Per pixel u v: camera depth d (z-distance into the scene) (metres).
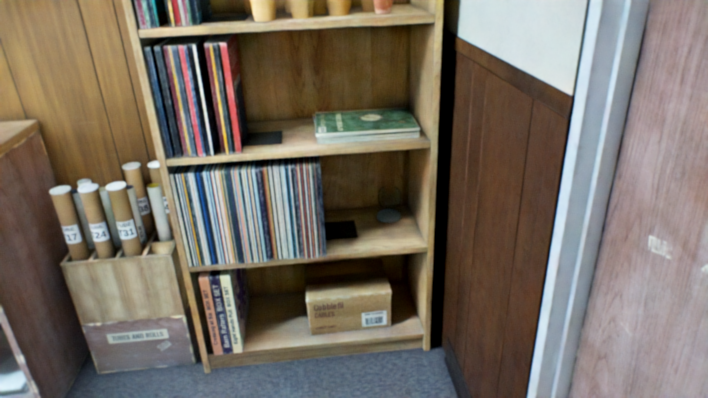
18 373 1.683
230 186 1.487
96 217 1.568
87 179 1.723
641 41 0.721
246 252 1.588
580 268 0.884
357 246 1.672
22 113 1.658
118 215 1.570
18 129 1.576
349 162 1.841
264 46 1.635
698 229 0.641
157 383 1.755
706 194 0.624
